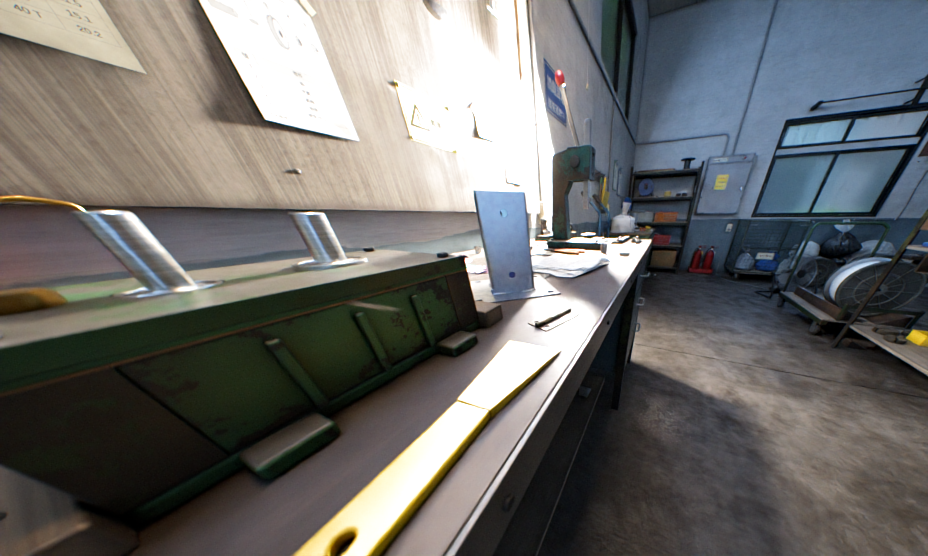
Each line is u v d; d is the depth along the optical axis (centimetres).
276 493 10.7
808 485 86.2
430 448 11.8
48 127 25.7
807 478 88.5
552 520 76.9
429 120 63.7
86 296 11.3
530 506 62.2
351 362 15.2
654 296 288.7
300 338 12.7
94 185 28.2
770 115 301.8
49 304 9.9
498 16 74.2
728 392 131.6
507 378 17.2
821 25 257.1
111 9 27.4
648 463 94.3
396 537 9.2
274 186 41.0
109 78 28.0
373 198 54.9
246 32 35.8
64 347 7.6
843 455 96.8
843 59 261.7
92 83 27.2
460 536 9.2
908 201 290.6
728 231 373.2
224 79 34.8
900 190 289.4
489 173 87.7
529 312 30.5
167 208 34.0
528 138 106.1
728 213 354.6
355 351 15.3
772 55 279.2
